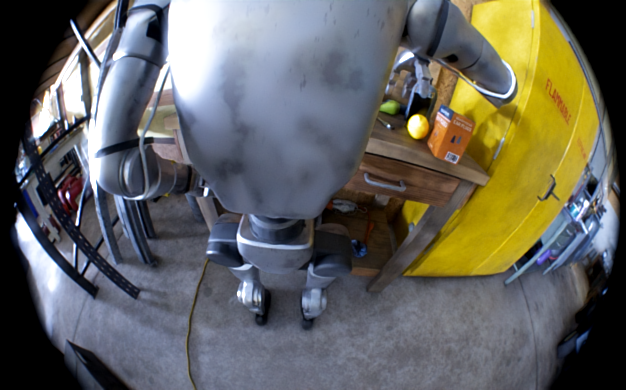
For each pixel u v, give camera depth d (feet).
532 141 1.090
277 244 0.892
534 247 3.630
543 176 1.279
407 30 0.346
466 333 2.351
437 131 1.230
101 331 1.060
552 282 2.731
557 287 2.417
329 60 0.330
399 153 1.290
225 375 1.678
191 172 0.965
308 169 0.544
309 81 0.365
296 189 0.601
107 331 1.168
